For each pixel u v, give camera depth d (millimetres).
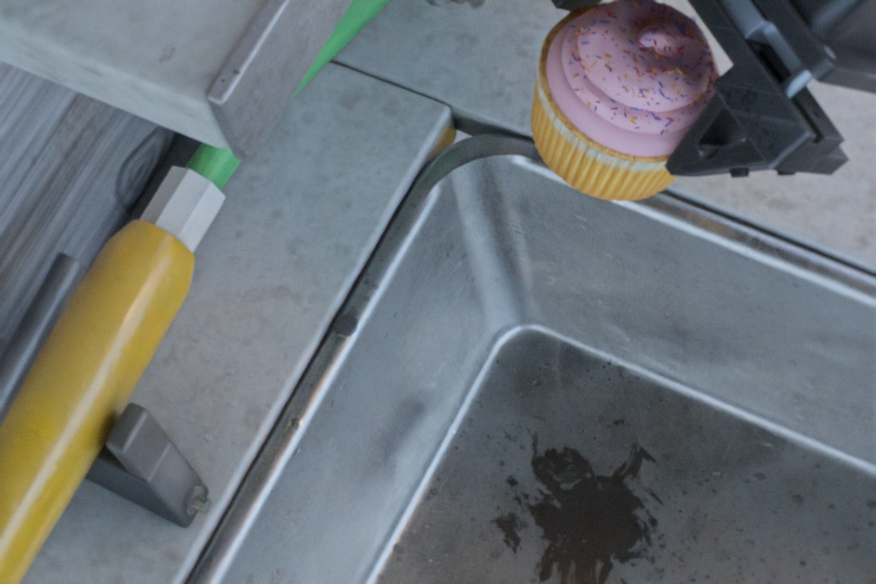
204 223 573
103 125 636
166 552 599
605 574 723
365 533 713
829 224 615
